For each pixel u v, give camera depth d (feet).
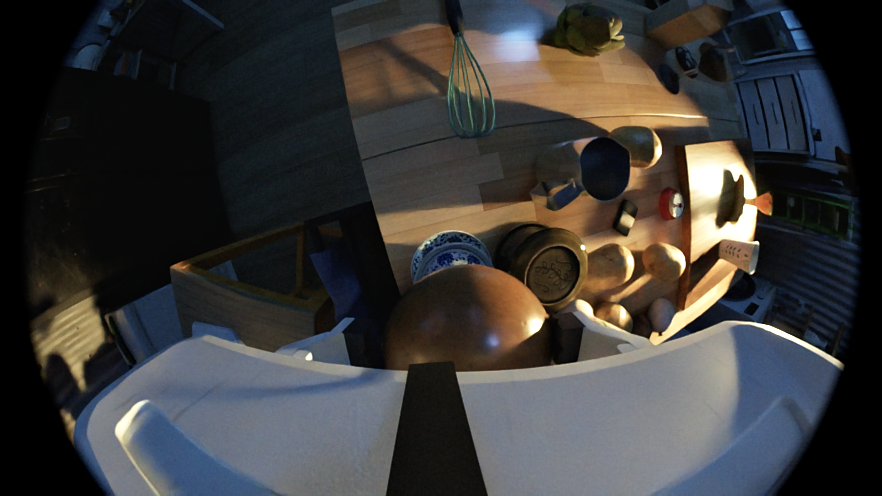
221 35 2.881
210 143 3.259
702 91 1.039
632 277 1.302
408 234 1.158
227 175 3.676
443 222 1.156
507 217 1.169
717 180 1.105
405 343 0.278
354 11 0.882
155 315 1.918
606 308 1.171
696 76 0.973
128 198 1.481
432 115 1.046
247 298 1.269
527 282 0.947
